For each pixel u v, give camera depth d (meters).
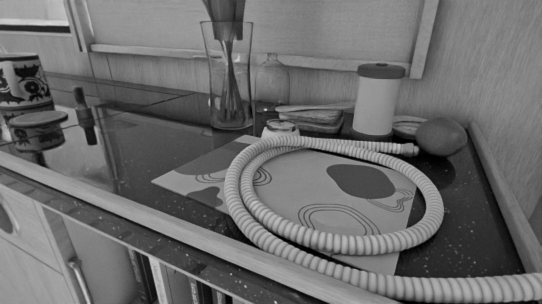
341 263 0.236
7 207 0.460
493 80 0.522
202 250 0.247
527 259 0.229
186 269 0.256
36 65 0.656
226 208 0.301
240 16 0.480
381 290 0.198
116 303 0.560
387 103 0.433
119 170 0.380
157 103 0.717
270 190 0.335
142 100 0.734
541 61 0.483
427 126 0.421
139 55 0.899
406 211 0.301
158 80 0.902
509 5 0.475
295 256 0.223
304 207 0.305
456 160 0.426
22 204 0.434
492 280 0.191
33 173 0.343
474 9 0.497
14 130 0.514
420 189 0.333
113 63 0.967
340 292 0.191
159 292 0.487
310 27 0.613
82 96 0.577
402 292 0.195
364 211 0.300
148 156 0.422
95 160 0.406
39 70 0.665
